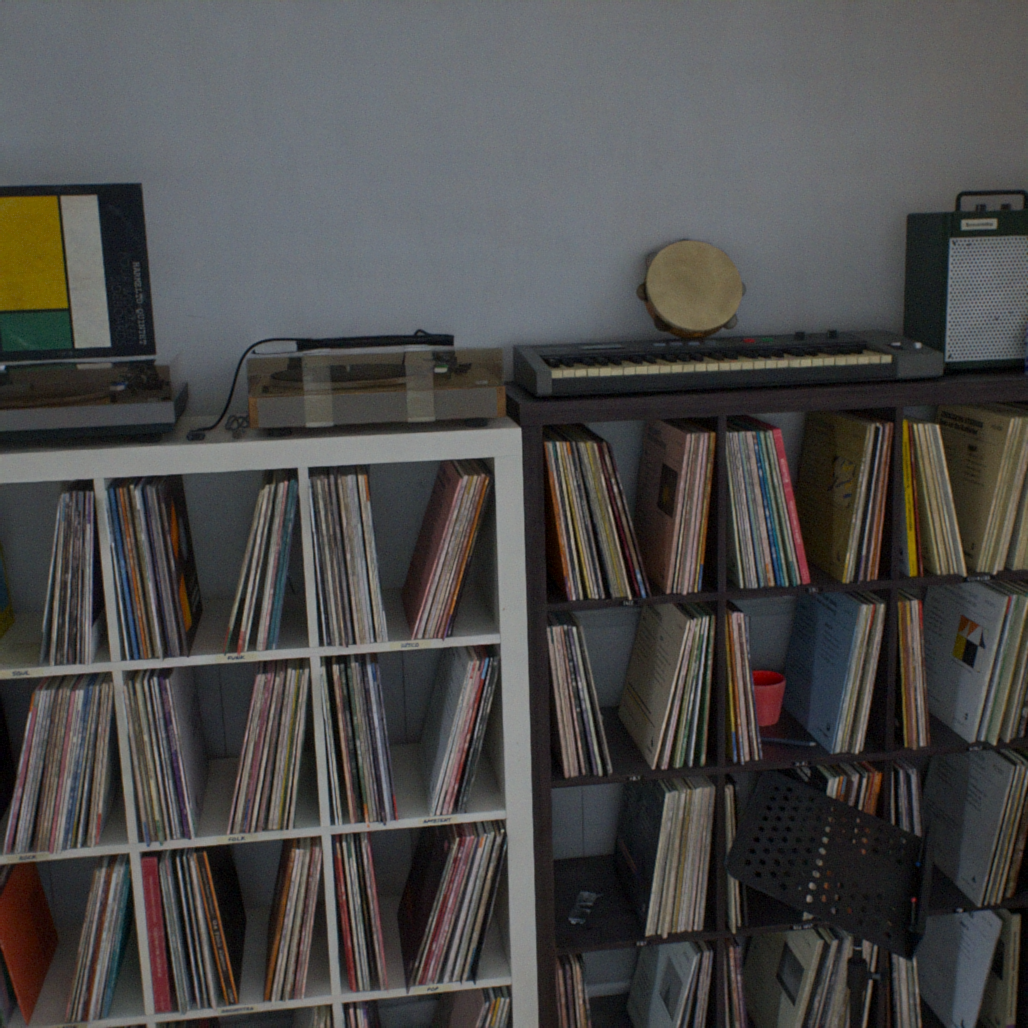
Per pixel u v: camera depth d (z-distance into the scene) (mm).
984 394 2601
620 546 2616
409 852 3060
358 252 2786
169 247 2730
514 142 2786
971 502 2749
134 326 2481
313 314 2799
